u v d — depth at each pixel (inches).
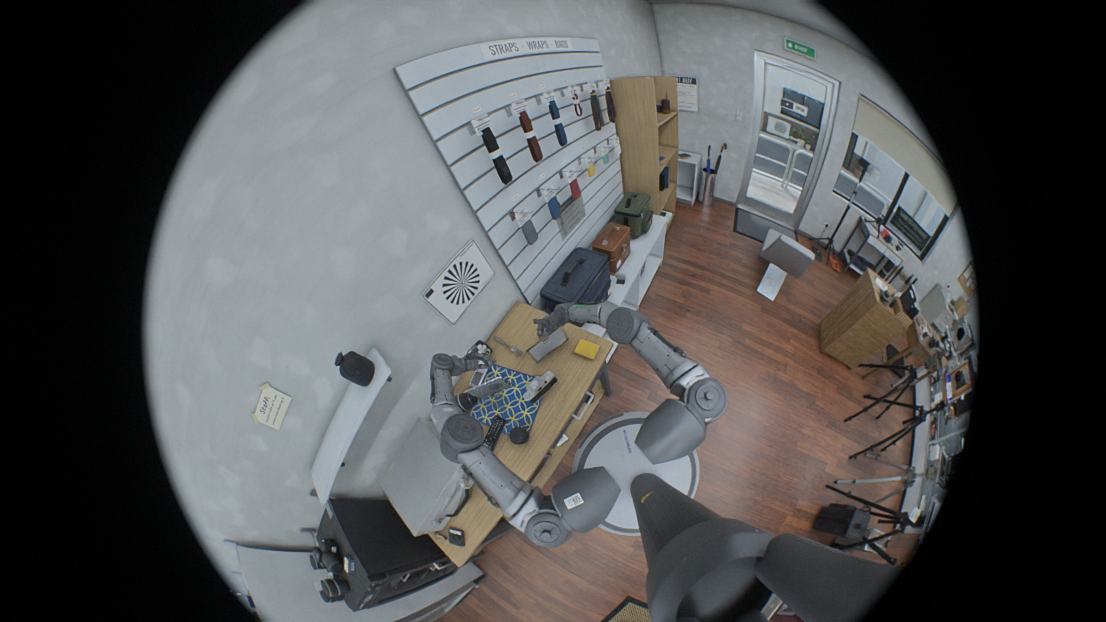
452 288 32.20
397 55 8.60
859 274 49.49
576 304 26.29
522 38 16.03
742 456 44.12
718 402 13.12
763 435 44.48
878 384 29.47
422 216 23.75
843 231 48.46
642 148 48.87
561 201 43.04
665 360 16.87
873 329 24.77
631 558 38.93
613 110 37.93
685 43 33.66
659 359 17.30
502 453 31.95
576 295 42.70
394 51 7.93
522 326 42.69
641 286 73.19
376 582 11.95
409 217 22.38
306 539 13.20
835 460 29.63
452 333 35.72
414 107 14.76
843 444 30.28
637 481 10.58
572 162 40.26
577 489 12.83
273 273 10.65
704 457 47.68
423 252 26.13
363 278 20.50
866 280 25.69
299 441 15.79
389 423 29.65
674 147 62.87
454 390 39.51
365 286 21.07
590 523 11.71
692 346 63.37
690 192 95.53
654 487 7.26
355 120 10.81
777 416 45.20
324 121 8.10
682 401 14.99
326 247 15.28
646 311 73.13
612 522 11.79
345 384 21.82
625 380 64.10
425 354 32.44
